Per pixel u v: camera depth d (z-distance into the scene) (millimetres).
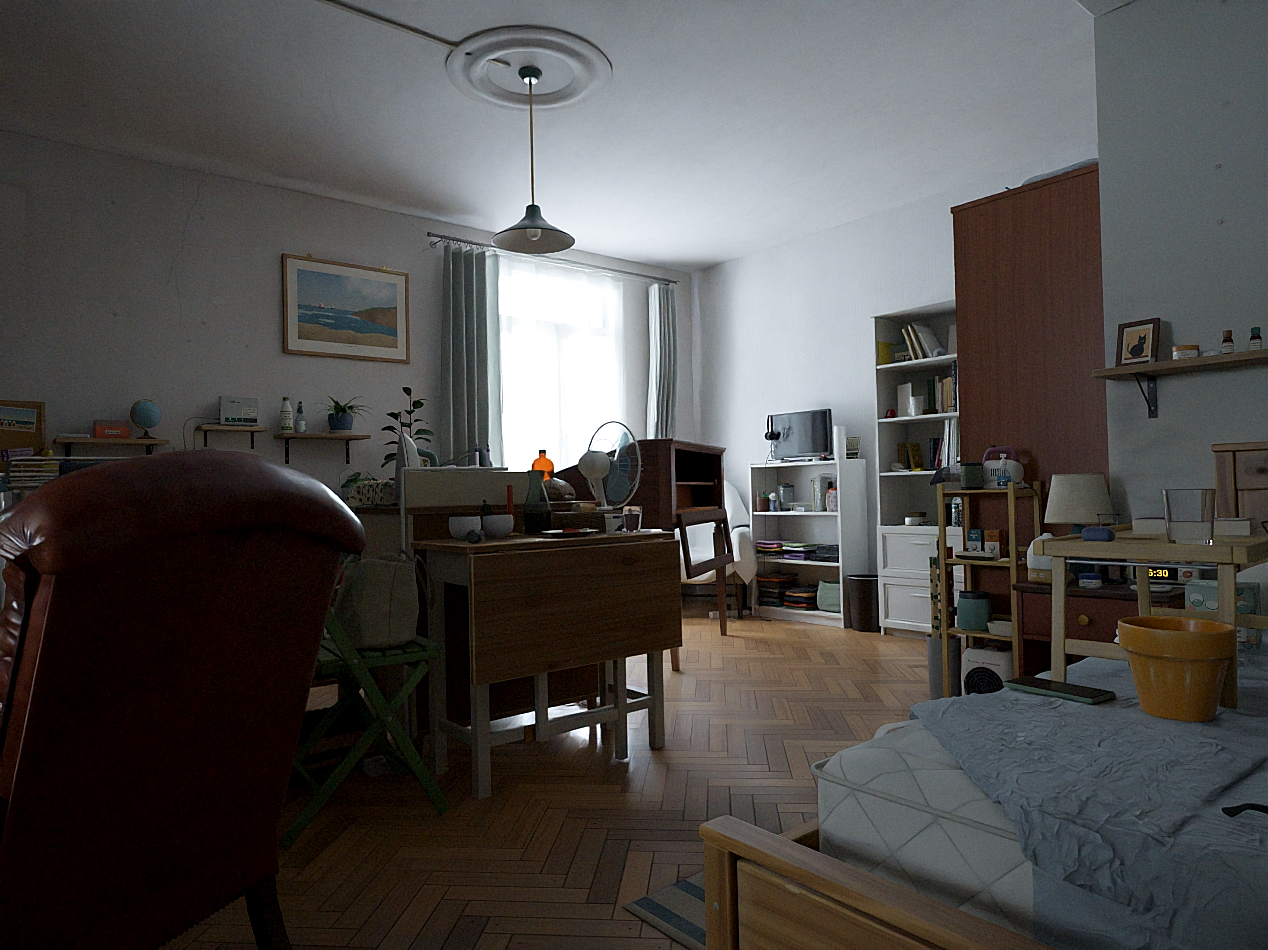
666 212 5108
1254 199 2281
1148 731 1092
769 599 5530
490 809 2281
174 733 1224
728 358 6233
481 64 3261
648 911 1701
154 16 2919
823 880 858
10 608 1023
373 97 3549
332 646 2315
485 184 4577
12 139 3800
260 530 1287
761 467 5706
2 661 1031
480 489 2817
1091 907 789
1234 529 1430
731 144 4120
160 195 4181
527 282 5668
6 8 2852
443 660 2596
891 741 1095
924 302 4954
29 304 3823
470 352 5117
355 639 2225
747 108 3733
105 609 1061
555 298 5774
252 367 4438
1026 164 4469
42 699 1011
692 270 6478
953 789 933
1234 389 2319
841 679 3715
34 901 1074
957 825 900
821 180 4634
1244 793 879
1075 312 2826
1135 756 988
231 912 1745
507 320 5379
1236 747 1018
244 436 4403
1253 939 690
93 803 1121
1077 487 2481
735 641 4695
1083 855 788
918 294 4985
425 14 2945
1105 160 2578
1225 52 2331
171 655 1182
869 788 986
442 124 3823
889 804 966
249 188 4455
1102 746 1031
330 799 2385
